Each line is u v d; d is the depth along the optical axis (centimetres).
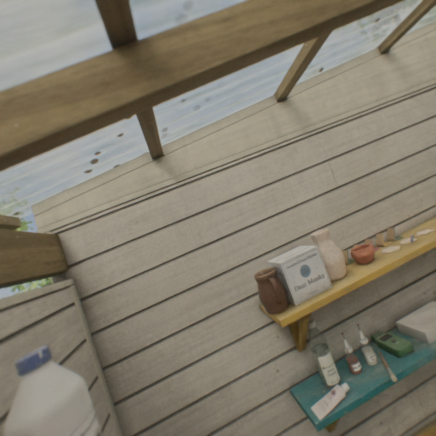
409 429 104.3
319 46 83.0
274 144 108.5
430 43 127.5
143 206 97.9
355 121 115.4
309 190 108.6
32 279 73.7
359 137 114.8
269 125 110.2
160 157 102.3
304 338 92.9
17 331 57.3
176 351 94.2
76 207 95.3
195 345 95.3
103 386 86.6
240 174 104.9
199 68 45.9
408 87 122.8
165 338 94.6
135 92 43.8
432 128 121.1
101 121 44.3
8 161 41.7
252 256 102.0
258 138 108.8
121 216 96.4
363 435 100.9
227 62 47.0
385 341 97.1
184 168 102.8
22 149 40.7
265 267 102.3
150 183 100.2
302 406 87.9
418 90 122.9
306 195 108.1
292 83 101.2
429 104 122.3
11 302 58.2
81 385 42.6
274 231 104.4
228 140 106.8
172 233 98.4
